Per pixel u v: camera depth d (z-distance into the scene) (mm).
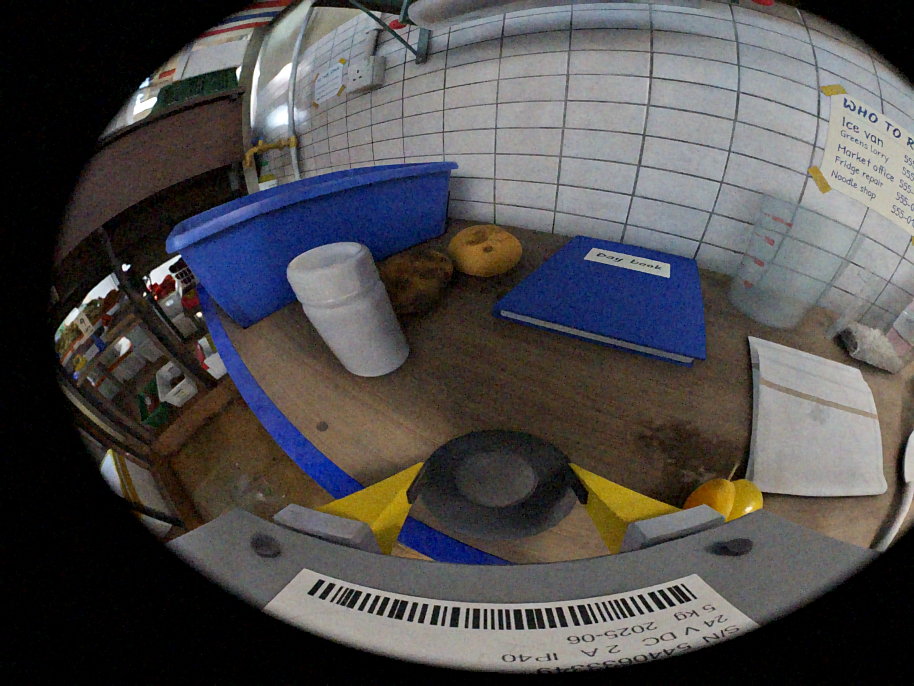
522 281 249
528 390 161
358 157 475
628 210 337
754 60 110
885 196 128
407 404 146
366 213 250
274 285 196
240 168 563
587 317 205
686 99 199
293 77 323
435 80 291
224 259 140
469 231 260
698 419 139
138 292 520
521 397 157
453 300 242
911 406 90
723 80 157
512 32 191
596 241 346
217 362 744
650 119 239
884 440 78
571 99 257
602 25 148
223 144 416
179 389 548
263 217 155
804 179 193
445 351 187
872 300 210
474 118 326
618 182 316
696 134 228
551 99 266
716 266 326
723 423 135
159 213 469
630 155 284
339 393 146
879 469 54
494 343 197
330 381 153
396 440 124
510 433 130
